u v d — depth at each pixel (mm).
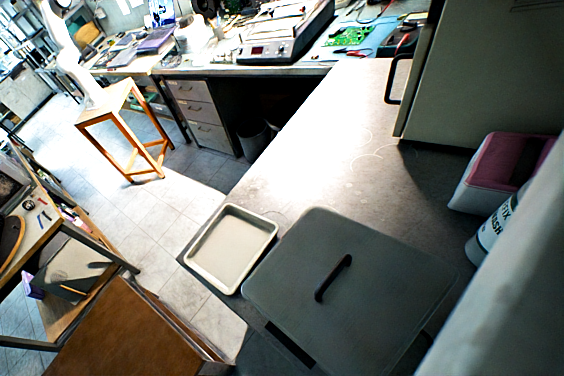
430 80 417
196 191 1900
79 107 4520
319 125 671
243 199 659
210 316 1334
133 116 3189
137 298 1098
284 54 936
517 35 321
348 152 587
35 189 1474
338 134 627
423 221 444
